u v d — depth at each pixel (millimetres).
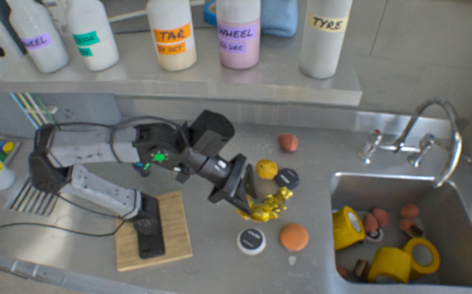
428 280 880
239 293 679
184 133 508
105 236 785
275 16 509
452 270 817
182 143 502
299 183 893
